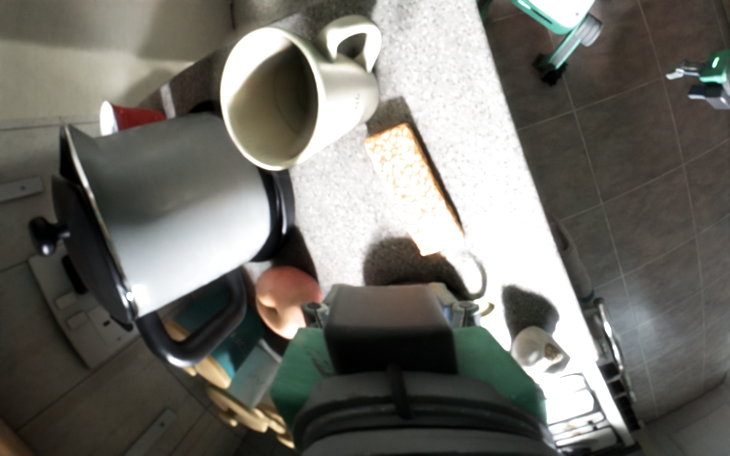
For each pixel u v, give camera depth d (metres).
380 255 0.238
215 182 0.137
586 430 0.288
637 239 1.241
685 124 1.311
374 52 0.216
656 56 1.300
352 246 0.233
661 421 1.166
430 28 0.260
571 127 1.213
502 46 1.183
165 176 0.088
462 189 0.257
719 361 1.329
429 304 0.065
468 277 0.251
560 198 1.188
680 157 1.299
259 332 0.173
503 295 0.256
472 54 0.265
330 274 0.225
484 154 0.262
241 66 0.132
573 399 0.291
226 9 0.523
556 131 1.201
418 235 0.233
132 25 0.187
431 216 0.236
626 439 0.292
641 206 1.251
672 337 1.257
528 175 0.269
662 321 1.248
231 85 0.125
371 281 0.233
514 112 1.176
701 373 1.297
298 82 0.199
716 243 1.324
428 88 0.257
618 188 1.236
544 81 1.146
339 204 0.234
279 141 0.152
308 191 0.229
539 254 0.265
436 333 0.051
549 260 0.266
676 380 1.256
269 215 0.190
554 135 1.199
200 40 0.411
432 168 0.253
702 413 1.066
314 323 0.083
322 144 0.143
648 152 1.269
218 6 0.489
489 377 0.052
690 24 1.346
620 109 1.255
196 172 0.121
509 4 1.197
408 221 0.233
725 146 1.353
